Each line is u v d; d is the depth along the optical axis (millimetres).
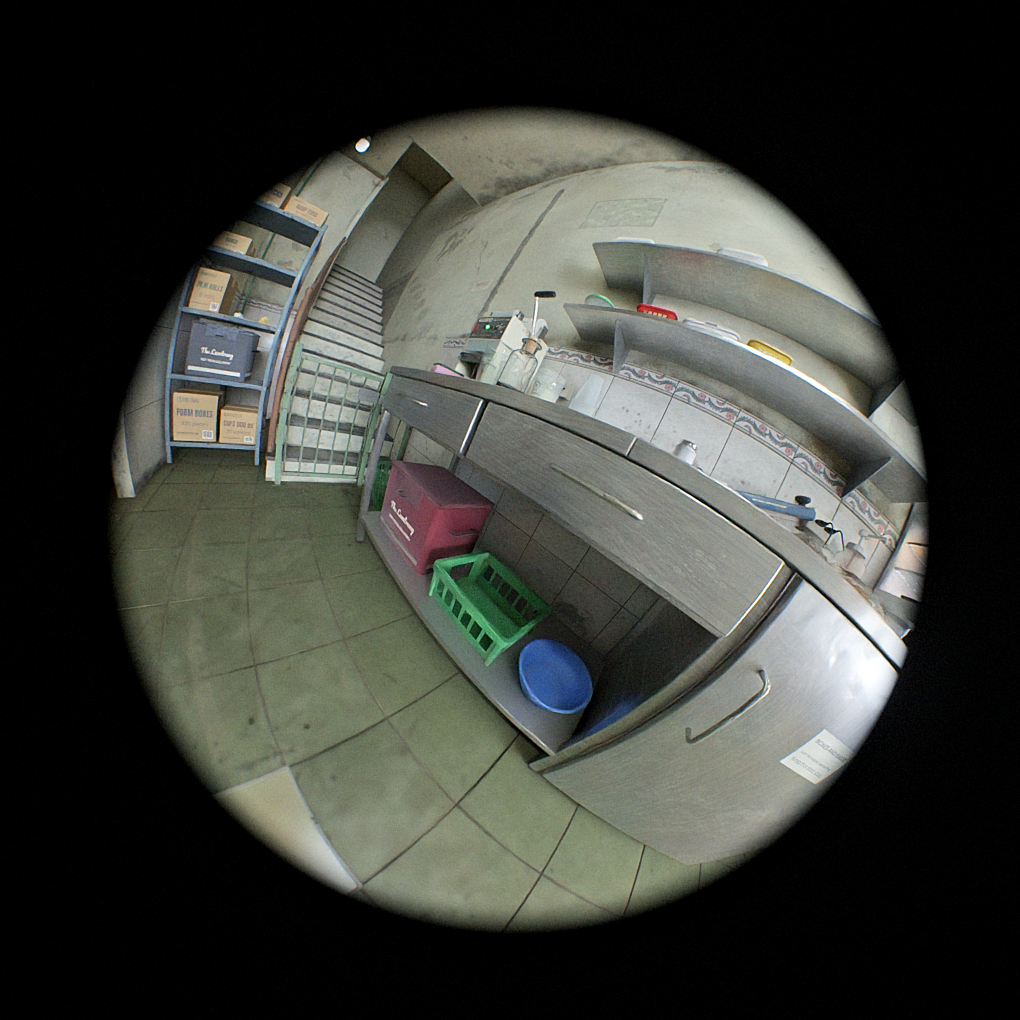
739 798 137
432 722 488
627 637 741
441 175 1492
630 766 279
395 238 2400
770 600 198
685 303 551
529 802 354
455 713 544
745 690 190
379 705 459
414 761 367
